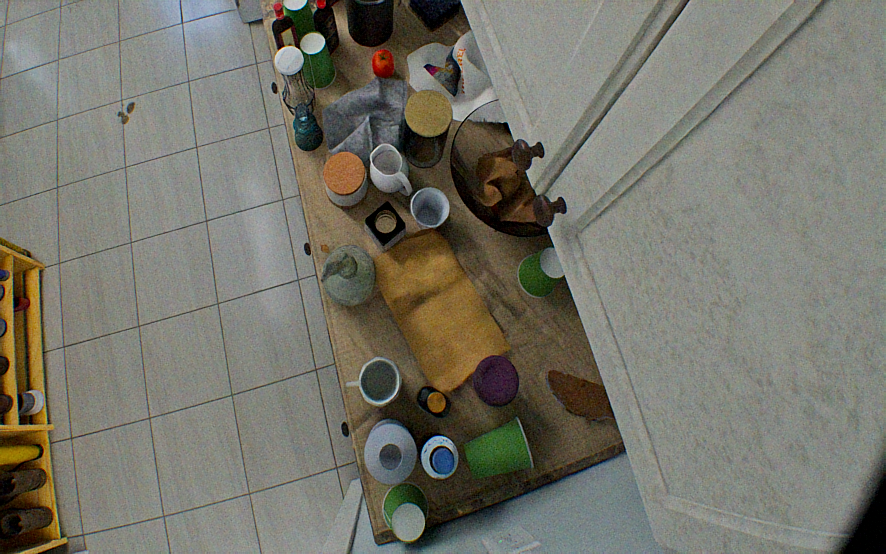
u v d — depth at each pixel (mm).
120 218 2027
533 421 950
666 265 353
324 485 1706
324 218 1084
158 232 2010
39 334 1809
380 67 1163
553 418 952
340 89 1197
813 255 224
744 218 267
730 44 240
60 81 2254
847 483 213
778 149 233
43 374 1767
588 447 934
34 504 1596
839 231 206
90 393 1785
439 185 1116
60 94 2229
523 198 1033
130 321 1884
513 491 907
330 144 1114
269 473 1715
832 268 213
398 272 1042
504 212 1036
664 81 300
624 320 431
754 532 289
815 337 230
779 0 204
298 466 1726
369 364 900
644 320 398
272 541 1637
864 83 178
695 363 340
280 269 1969
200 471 1708
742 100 250
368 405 955
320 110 1176
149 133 2165
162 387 1804
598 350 479
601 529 612
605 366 471
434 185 1116
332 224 1080
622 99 356
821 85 200
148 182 2085
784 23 207
